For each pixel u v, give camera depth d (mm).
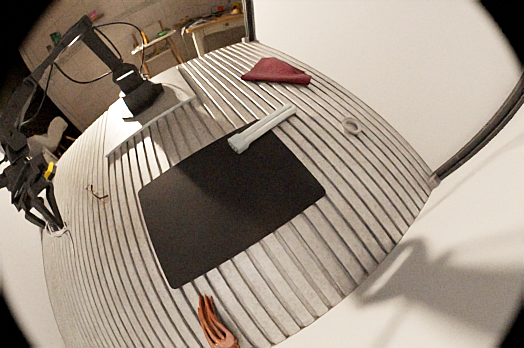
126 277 277
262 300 276
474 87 128
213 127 436
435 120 277
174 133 438
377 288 204
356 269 278
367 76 393
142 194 360
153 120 463
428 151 341
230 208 338
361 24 280
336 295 261
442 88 211
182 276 283
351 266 281
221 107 470
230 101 479
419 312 92
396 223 308
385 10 193
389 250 285
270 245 308
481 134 152
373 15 231
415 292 124
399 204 324
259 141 404
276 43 617
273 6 451
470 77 124
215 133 426
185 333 234
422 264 157
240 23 1153
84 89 1072
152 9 910
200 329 240
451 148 264
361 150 387
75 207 355
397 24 200
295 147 395
